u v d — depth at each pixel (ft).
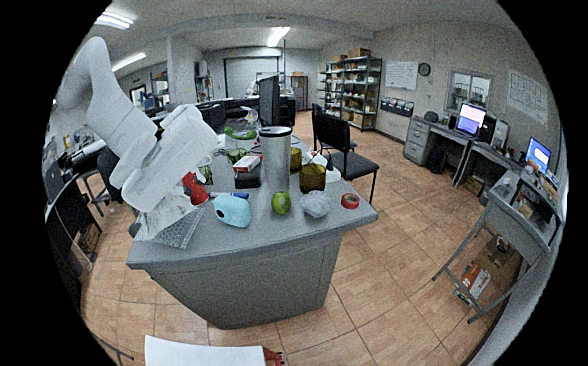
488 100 4.739
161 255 0.972
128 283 2.340
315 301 2.305
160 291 2.511
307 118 18.171
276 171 1.579
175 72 8.325
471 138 5.178
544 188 0.862
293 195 1.714
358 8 6.840
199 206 1.514
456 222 4.427
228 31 10.306
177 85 8.954
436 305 2.369
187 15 5.619
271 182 1.663
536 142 2.244
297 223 1.378
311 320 2.500
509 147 4.090
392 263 3.493
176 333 1.842
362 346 1.992
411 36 7.624
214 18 6.978
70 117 5.108
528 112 2.652
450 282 2.738
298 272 1.632
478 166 5.957
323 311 2.653
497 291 1.954
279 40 15.009
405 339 1.939
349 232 4.433
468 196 5.674
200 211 1.452
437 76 7.219
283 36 13.621
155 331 1.685
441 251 3.568
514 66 2.416
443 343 1.587
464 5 2.448
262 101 3.095
